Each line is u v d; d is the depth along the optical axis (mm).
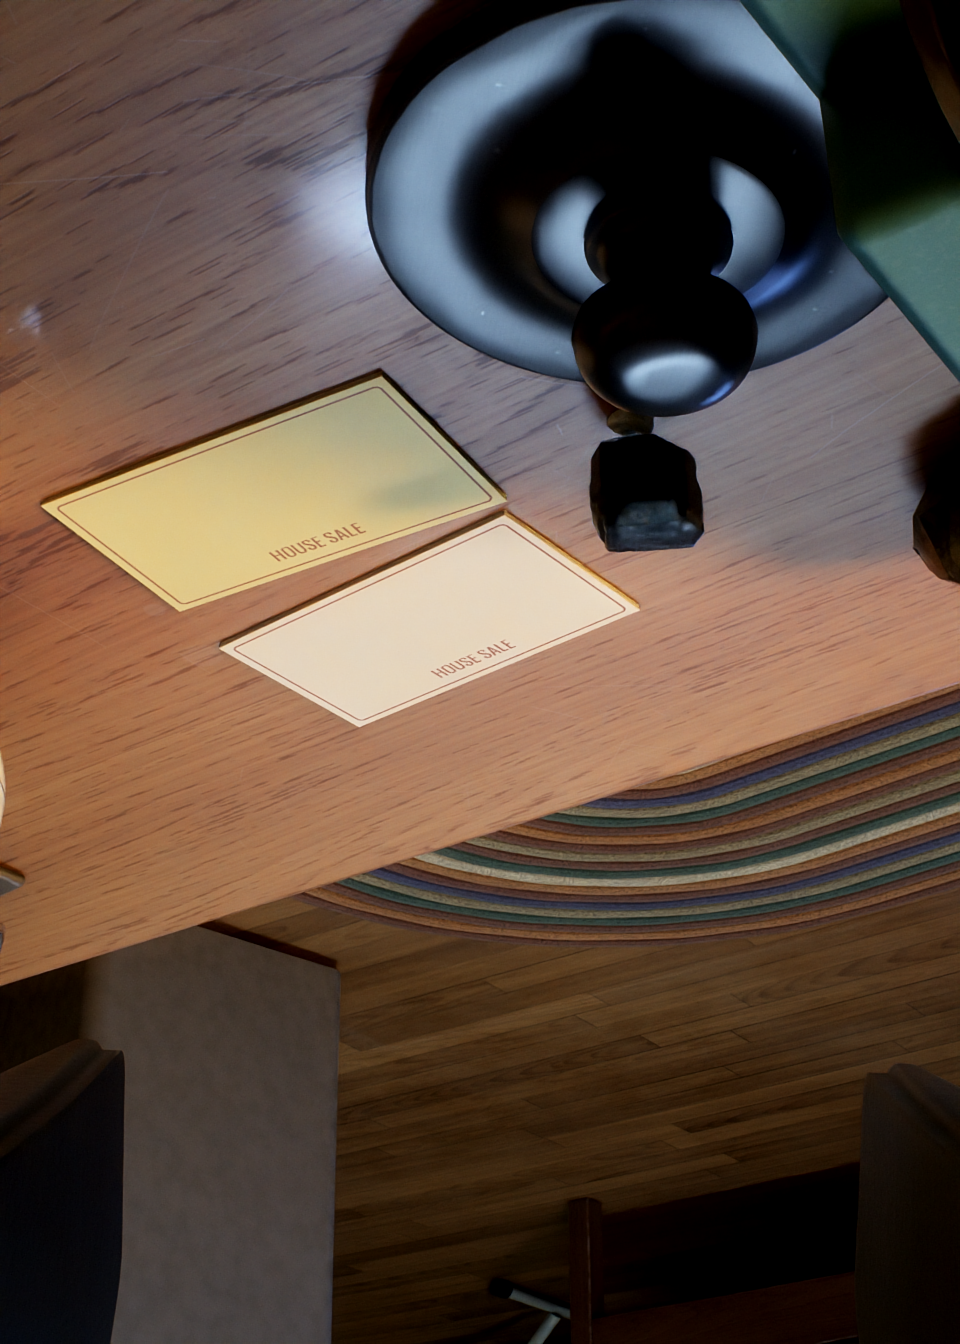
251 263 411
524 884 2434
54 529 487
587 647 532
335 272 413
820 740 2149
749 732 570
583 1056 2920
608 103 361
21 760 582
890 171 257
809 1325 3150
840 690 551
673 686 549
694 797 2252
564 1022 2811
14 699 553
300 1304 2383
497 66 356
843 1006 2773
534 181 374
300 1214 2433
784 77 358
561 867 2396
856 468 468
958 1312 85
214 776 590
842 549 496
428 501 476
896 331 428
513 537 488
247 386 443
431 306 409
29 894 656
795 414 452
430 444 458
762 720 564
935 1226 90
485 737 571
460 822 614
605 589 507
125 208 397
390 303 421
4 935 647
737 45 352
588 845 2350
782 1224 3633
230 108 375
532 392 445
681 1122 3162
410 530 486
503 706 557
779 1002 2758
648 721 564
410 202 385
